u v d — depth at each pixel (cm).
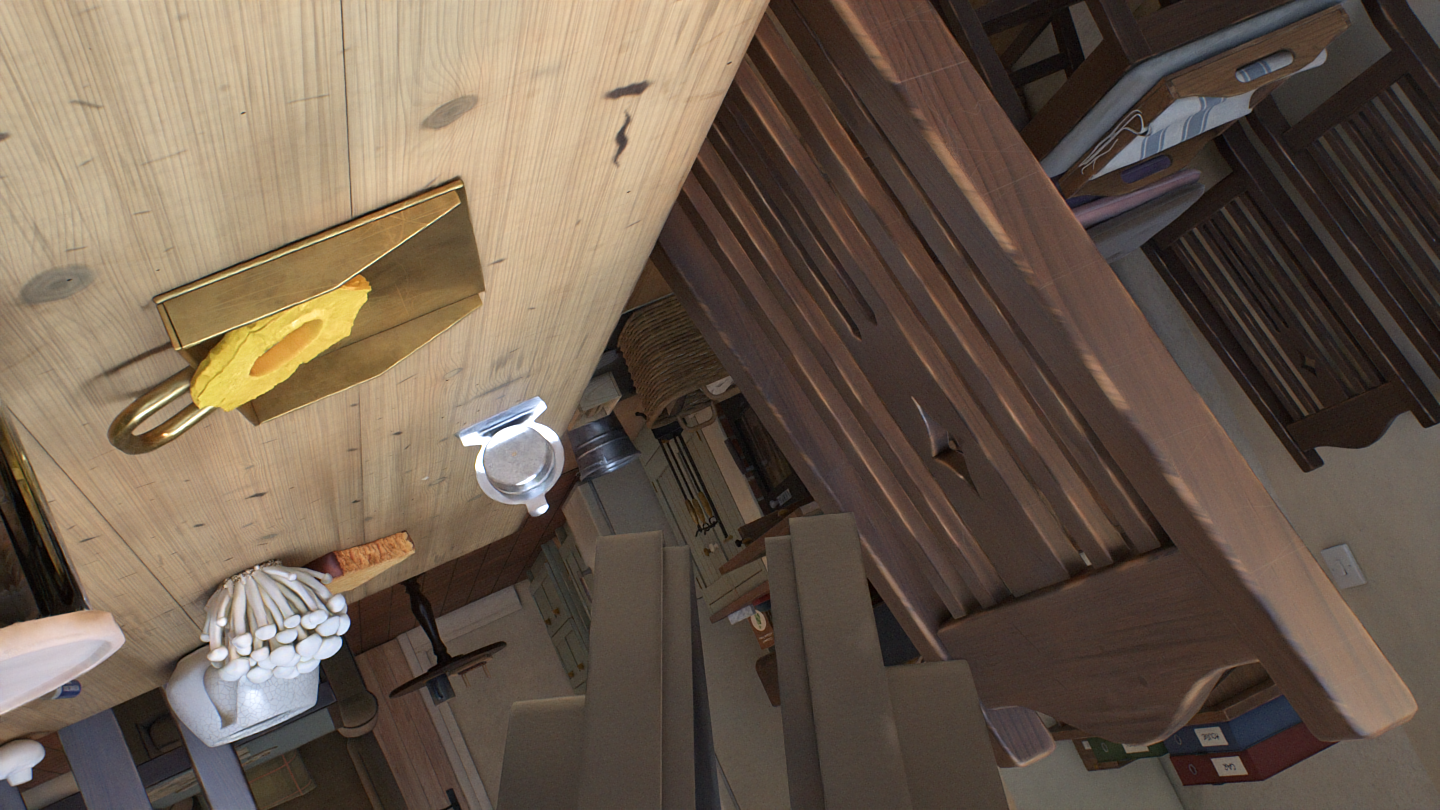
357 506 123.1
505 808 11.9
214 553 116.3
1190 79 252.7
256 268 64.9
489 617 1040.4
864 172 84.4
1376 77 270.4
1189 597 76.6
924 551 103.0
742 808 700.4
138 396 75.5
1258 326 331.7
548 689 1039.4
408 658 1026.9
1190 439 71.6
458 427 112.3
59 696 135.4
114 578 109.8
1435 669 344.1
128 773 173.0
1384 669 71.0
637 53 62.5
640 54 62.8
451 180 66.6
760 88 90.0
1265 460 367.3
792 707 11.5
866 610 12.2
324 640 127.4
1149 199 306.7
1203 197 322.7
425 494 130.9
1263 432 363.9
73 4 43.0
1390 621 350.7
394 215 65.7
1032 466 84.1
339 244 65.4
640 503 719.8
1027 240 72.2
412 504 132.6
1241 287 328.3
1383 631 354.3
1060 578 88.3
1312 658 70.5
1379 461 333.0
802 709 11.4
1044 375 78.3
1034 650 95.0
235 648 125.9
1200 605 76.2
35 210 53.2
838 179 85.4
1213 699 376.1
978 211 72.5
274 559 128.3
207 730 152.6
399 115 58.2
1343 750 386.2
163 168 54.2
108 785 172.3
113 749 172.8
